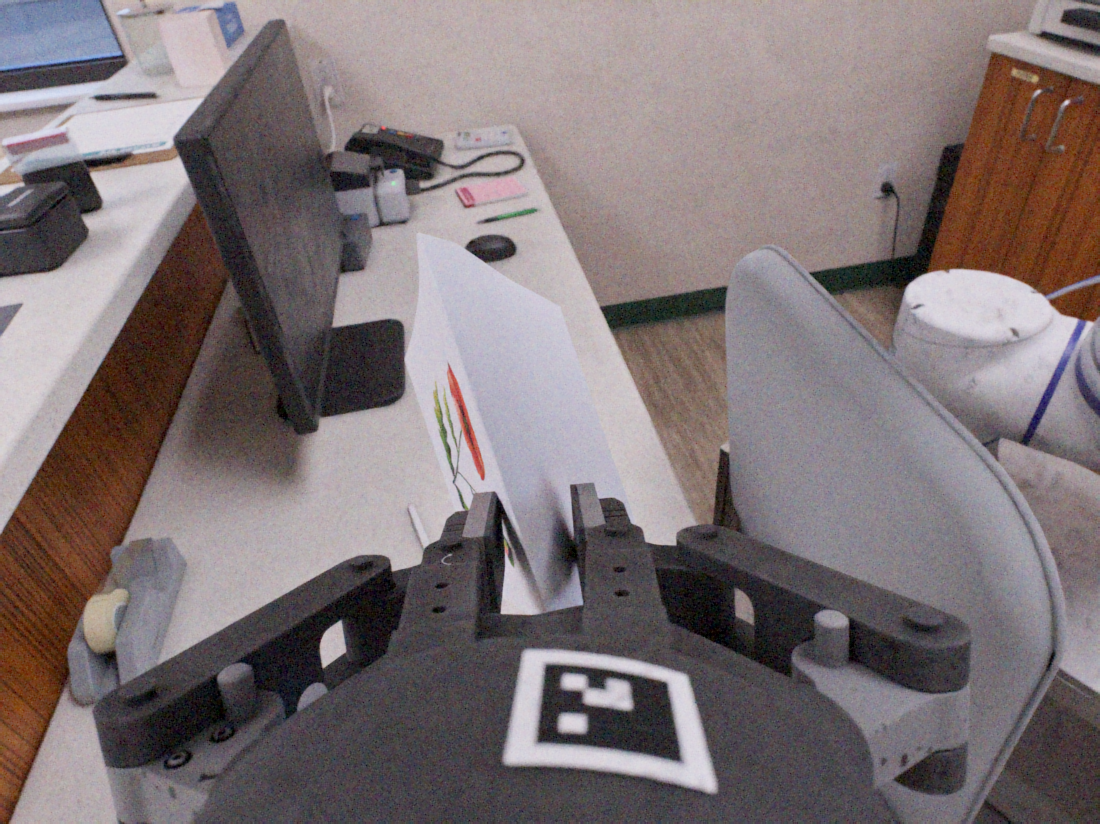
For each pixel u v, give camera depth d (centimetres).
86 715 62.9
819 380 52.5
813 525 60.8
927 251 231.2
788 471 63.7
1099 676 74.3
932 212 225.4
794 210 223.7
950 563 40.8
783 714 5.8
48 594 66.1
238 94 67.6
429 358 24.6
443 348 20.3
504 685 5.2
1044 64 146.0
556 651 5.7
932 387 83.3
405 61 177.6
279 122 82.6
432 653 5.9
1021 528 37.8
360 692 5.7
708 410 202.4
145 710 9.8
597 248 219.8
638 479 80.3
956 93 208.7
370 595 13.7
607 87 190.2
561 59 183.7
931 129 214.6
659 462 82.2
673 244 223.7
